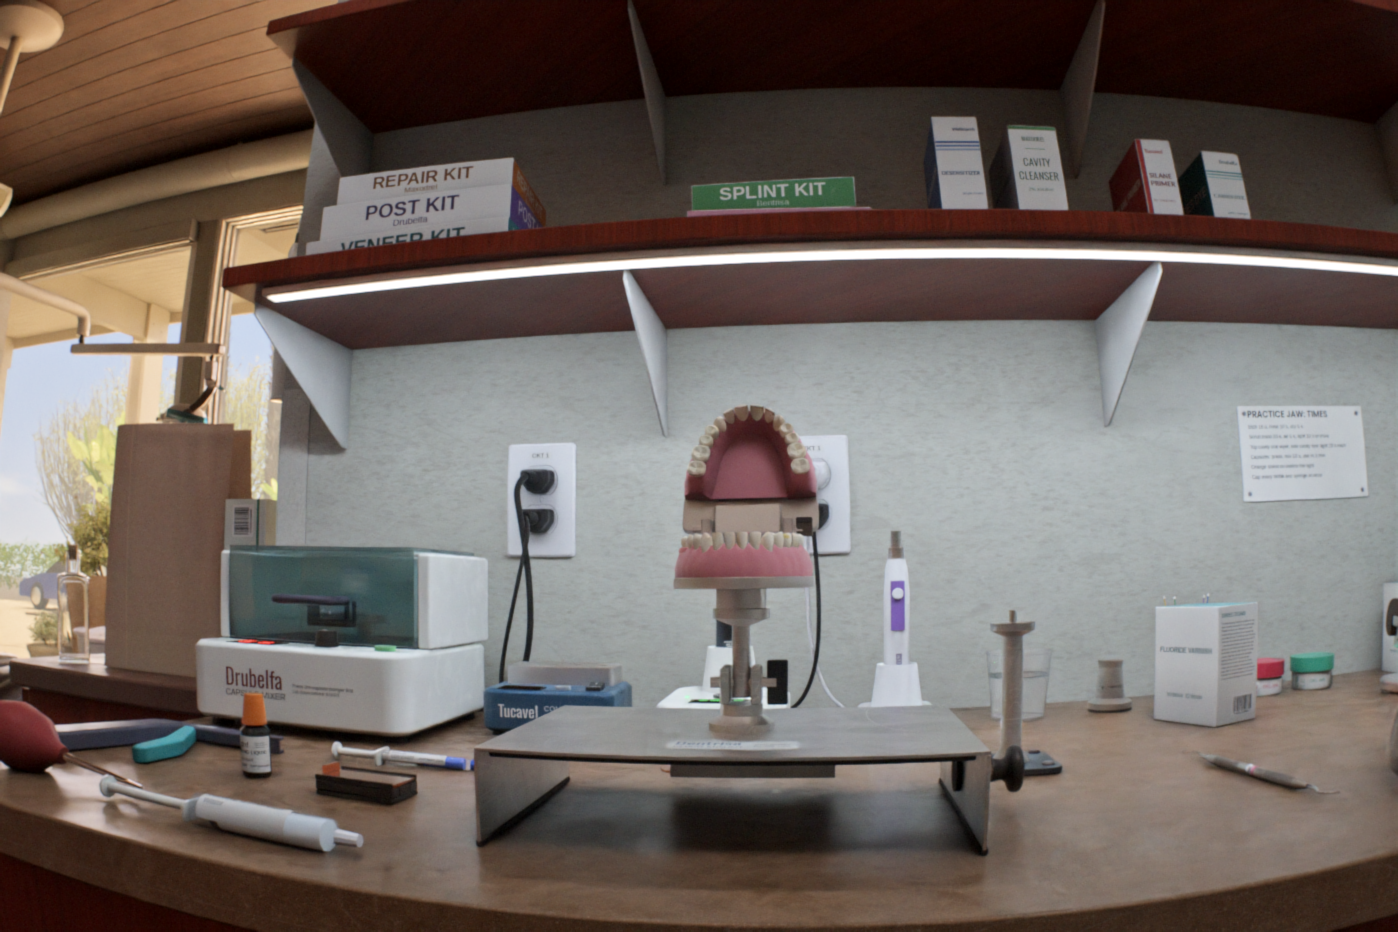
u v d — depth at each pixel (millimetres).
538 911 324
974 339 891
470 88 929
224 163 3296
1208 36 745
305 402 989
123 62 2618
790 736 448
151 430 1215
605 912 325
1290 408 828
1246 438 833
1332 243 606
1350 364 822
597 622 914
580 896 343
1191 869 314
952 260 718
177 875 347
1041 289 782
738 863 389
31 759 433
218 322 3464
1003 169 777
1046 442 869
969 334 892
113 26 2386
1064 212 644
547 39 839
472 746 682
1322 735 518
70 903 382
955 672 857
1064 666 841
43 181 3418
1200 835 357
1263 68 781
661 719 514
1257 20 696
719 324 919
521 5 776
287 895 338
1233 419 840
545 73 907
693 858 399
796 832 439
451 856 391
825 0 771
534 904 332
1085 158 893
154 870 349
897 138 926
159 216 3540
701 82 934
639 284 791
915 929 302
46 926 383
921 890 337
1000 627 561
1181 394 851
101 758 511
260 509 1140
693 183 952
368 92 917
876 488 889
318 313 842
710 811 489
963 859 374
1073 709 782
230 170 3310
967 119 749
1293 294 737
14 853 363
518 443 947
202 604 1186
